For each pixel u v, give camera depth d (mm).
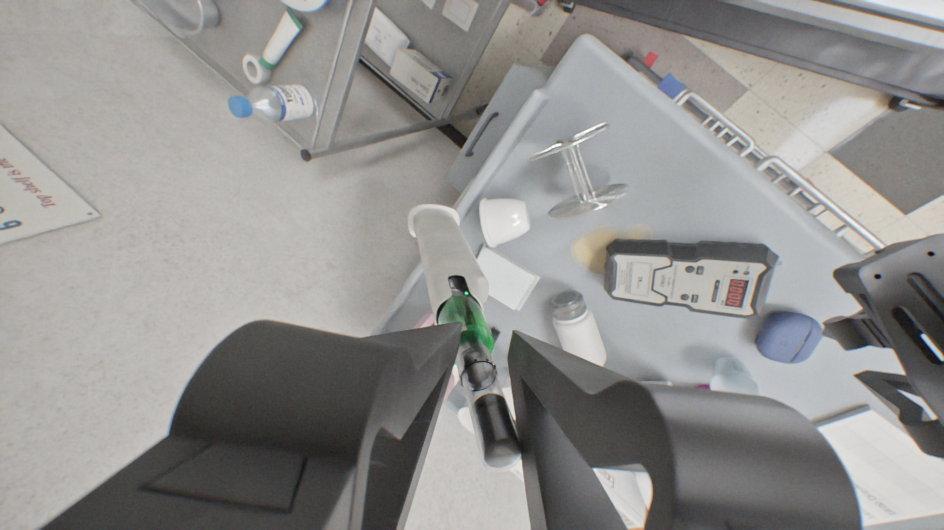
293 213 786
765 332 357
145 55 859
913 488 374
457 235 213
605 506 68
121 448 424
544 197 412
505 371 576
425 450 77
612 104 340
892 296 179
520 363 95
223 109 880
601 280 428
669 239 373
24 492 368
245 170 793
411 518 533
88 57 766
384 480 66
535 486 71
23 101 630
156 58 872
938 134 943
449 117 1206
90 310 492
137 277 547
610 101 339
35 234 511
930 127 944
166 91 821
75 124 654
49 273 494
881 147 1000
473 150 670
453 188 1218
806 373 375
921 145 965
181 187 684
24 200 529
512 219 392
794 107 1040
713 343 404
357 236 842
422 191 1108
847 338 215
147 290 543
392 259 854
